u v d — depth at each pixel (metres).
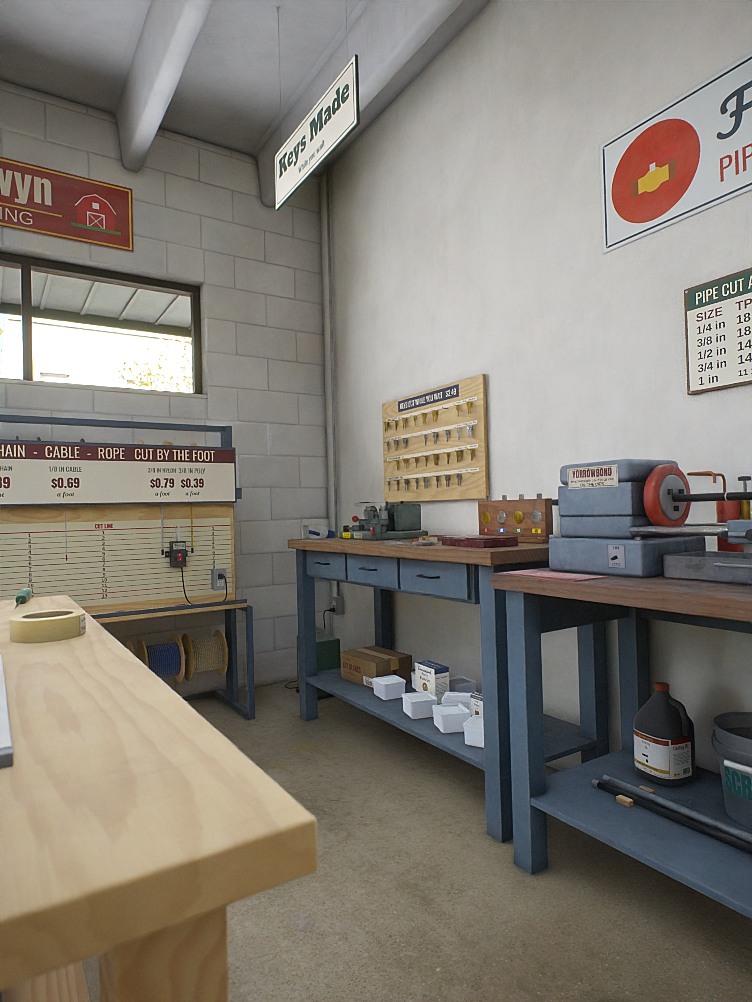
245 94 3.257
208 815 0.394
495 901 1.633
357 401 3.703
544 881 1.715
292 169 2.590
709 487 1.912
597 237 2.246
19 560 2.752
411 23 2.479
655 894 1.645
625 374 2.156
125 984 0.367
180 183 3.568
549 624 1.844
